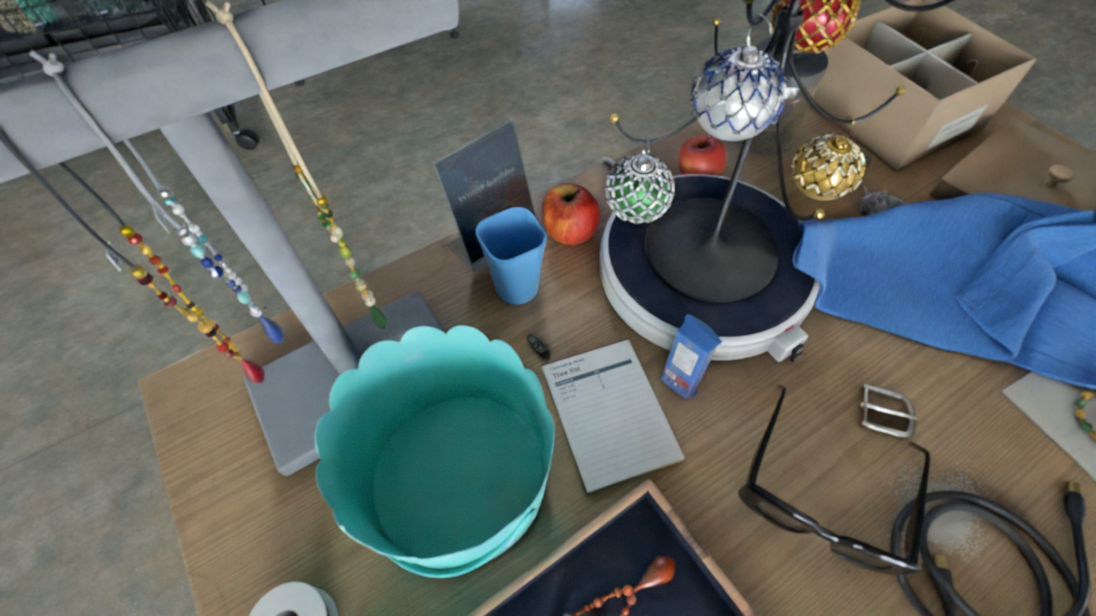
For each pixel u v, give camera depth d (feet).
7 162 0.892
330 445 1.503
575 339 2.057
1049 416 1.875
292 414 1.829
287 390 1.877
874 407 1.877
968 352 2.002
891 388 1.944
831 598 1.587
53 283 5.283
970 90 2.289
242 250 5.496
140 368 4.784
